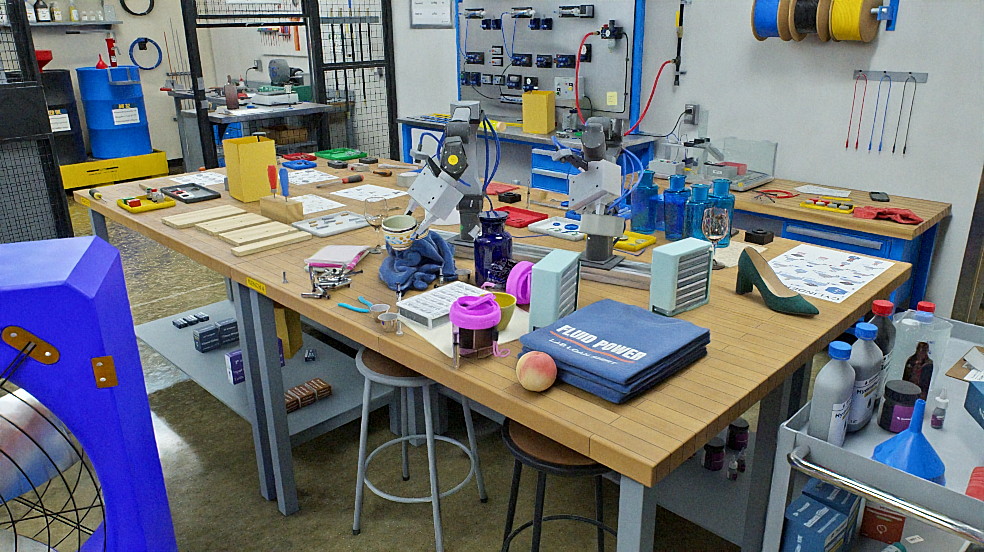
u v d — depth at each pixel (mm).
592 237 2008
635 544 1308
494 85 5083
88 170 7047
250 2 5070
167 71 8033
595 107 4529
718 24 4000
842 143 3691
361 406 2752
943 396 1445
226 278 3749
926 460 1273
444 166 1755
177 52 8063
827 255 2201
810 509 1477
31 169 4418
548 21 4602
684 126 4302
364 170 3500
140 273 4849
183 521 2438
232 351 3200
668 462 1227
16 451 1630
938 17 3263
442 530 2378
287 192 2637
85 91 7089
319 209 2818
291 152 6278
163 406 3169
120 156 7289
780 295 1847
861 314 1854
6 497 1627
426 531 2375
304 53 6952
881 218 3137
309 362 3088
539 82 4788
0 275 1529
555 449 1726
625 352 1458
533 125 4418
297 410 2710
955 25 3225
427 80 5824
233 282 2284
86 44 7403
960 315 3499
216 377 2969
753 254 1895
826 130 3731
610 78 4387
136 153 7375
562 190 4280
